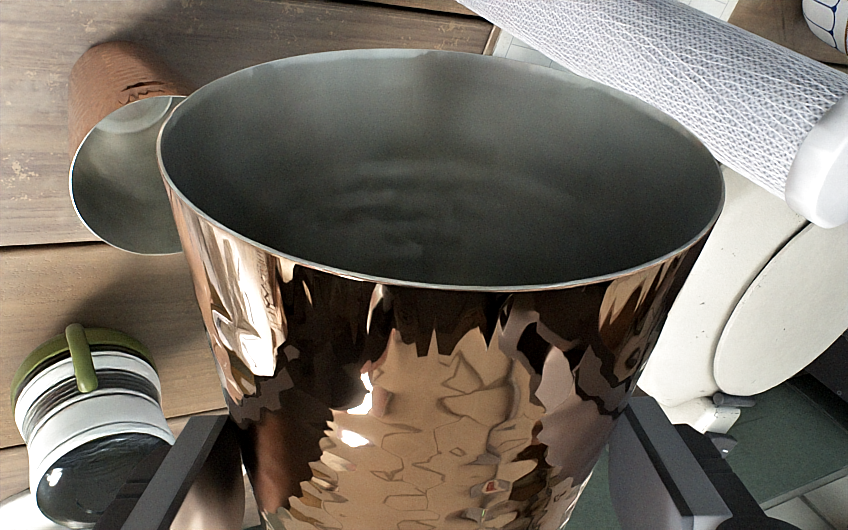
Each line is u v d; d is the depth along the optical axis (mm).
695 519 96
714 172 105
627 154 130
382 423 89
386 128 146
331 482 101
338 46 445
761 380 420
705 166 109
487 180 151
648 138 125
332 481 100
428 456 92
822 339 428
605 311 82
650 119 124
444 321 77
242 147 128
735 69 268
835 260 373
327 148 143
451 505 100
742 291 361
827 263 371
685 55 283
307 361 86
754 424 1016
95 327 471
